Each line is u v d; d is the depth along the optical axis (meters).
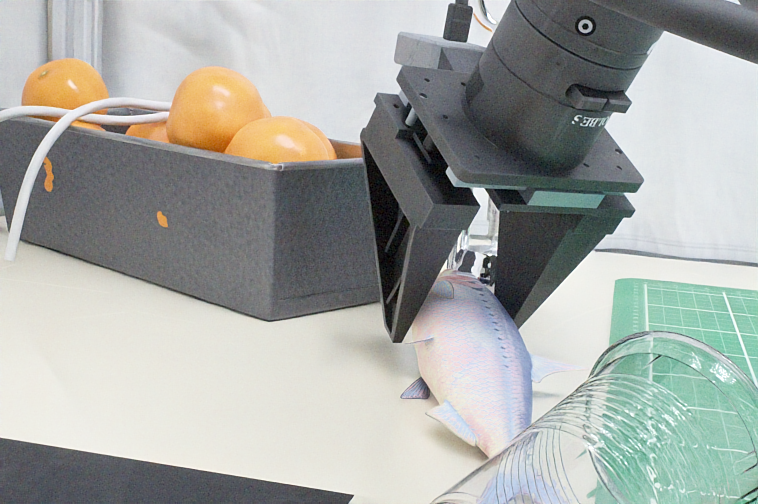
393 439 0.439
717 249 0.871
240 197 0.592
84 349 0.531
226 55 0.916
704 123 0.853
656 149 0.870
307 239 0.601
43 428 0.427
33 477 0.380
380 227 0.531
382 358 0.548
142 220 0.661
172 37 0.933
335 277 0.627
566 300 0.698
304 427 0.446
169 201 0.638
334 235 0.615
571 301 0.696
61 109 0.730
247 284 0.604
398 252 0.534
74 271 0.691
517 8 0.465
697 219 0.866
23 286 0.645
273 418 0.454
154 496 0.371
